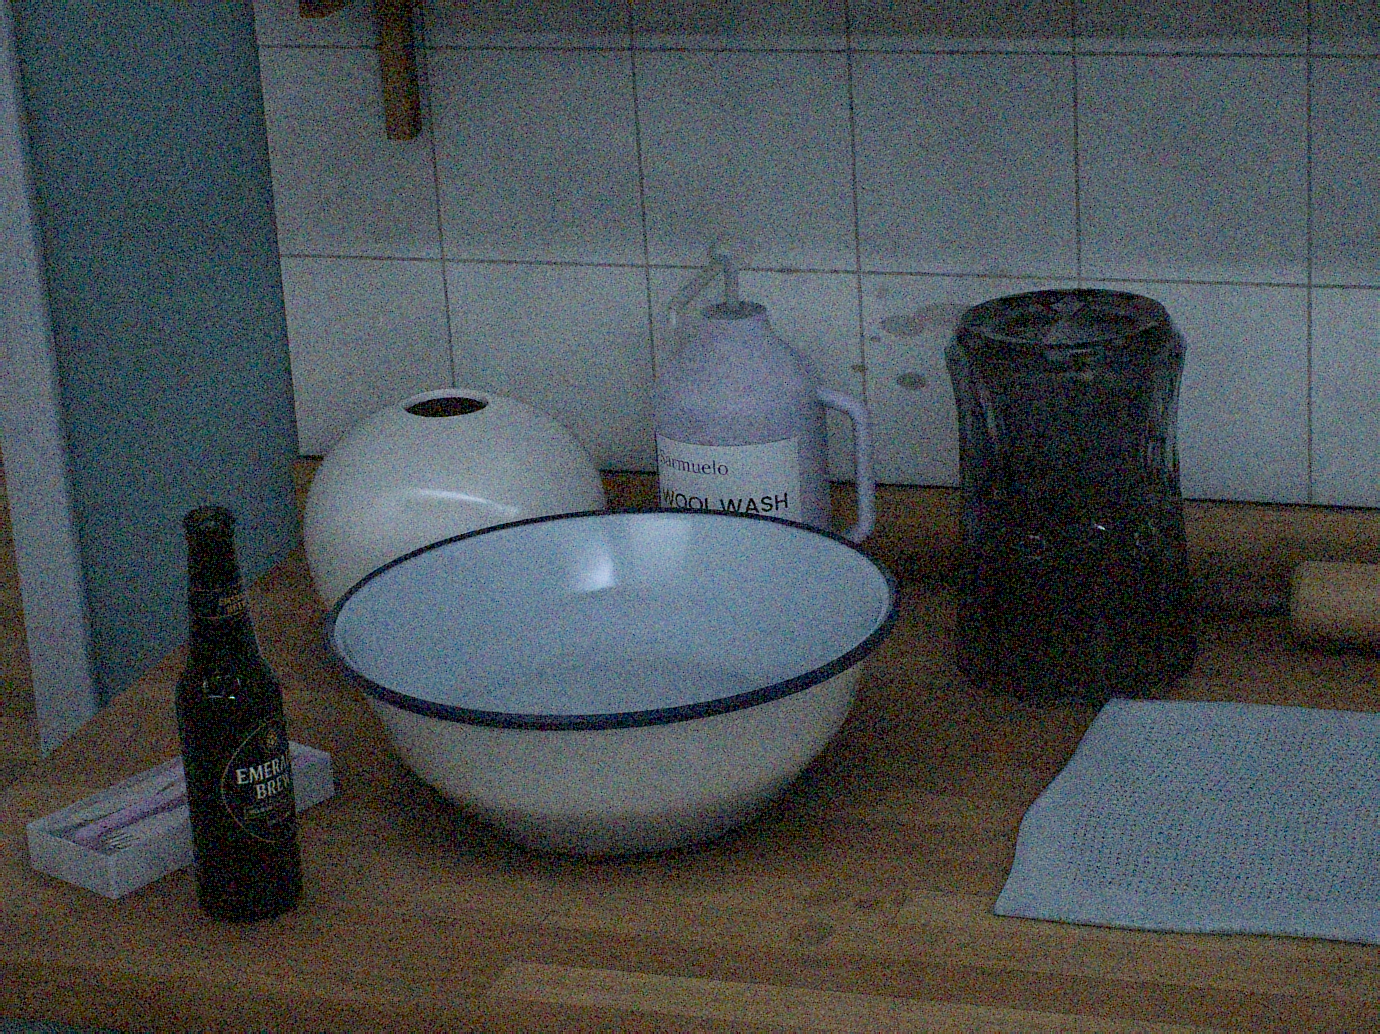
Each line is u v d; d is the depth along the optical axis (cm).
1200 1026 176.4
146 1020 190.3
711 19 231.3
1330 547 228.7
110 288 253.7
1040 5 224.0
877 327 235.0
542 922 192.1
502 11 235.7
